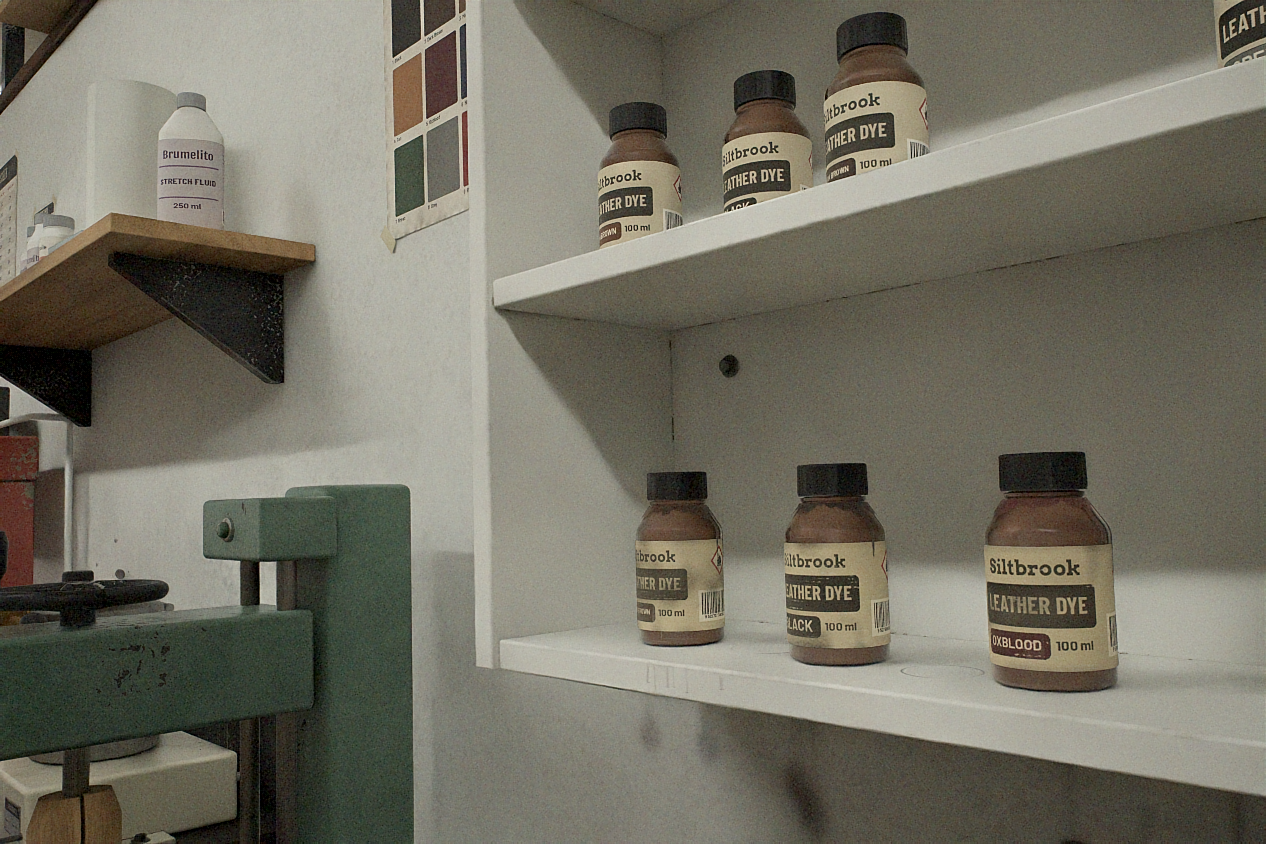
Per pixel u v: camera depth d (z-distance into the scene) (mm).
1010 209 450
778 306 666
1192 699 401
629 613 706
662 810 754
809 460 659
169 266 1144
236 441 1326
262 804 1187
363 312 1098
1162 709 384
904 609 605
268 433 1258
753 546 690
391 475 1046
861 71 506
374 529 882
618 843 787
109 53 1761
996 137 405
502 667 627
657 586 583
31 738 691
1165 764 353
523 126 674
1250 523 476
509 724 890
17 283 1288
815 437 656
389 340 1057
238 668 789
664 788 753
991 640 444
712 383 721
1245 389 479
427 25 1020
